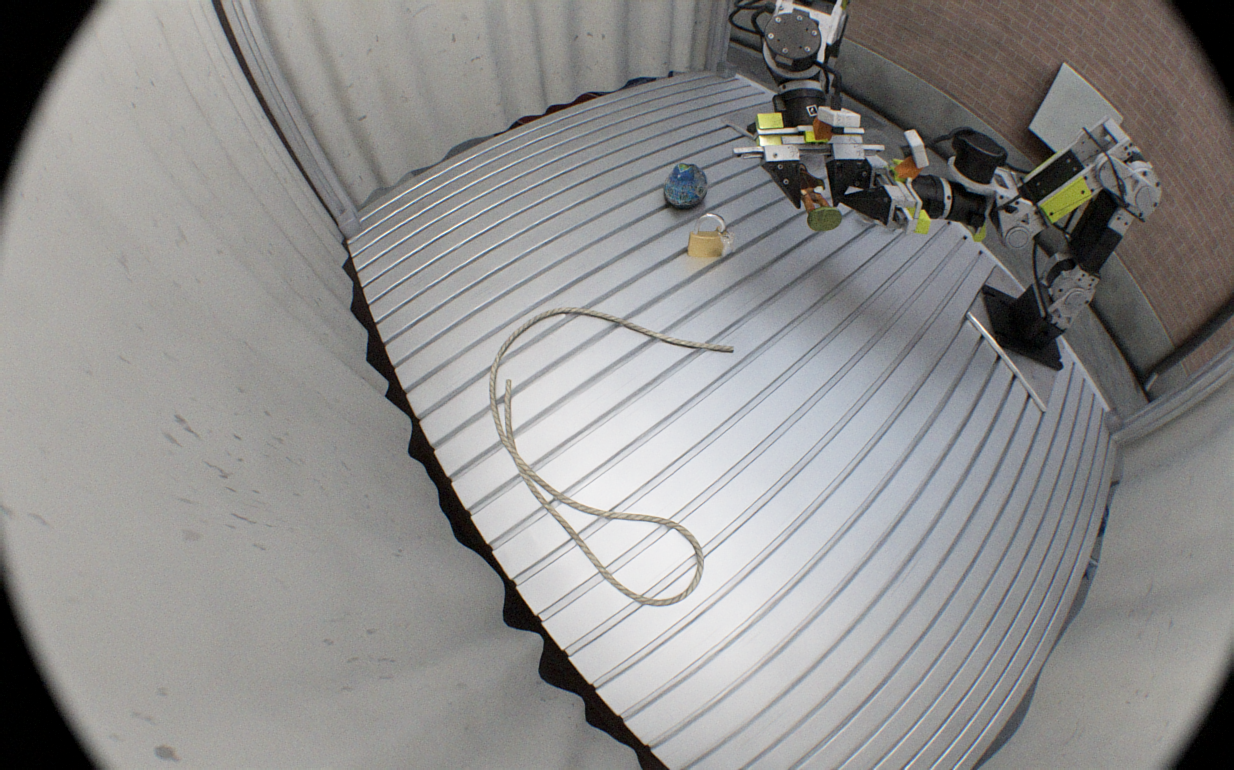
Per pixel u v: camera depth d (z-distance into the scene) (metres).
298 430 0.204
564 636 0.359
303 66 0.360
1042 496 0.401
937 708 0.295
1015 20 0.957
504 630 0.340
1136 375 1.406
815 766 0.284
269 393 0.183
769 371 0.486
